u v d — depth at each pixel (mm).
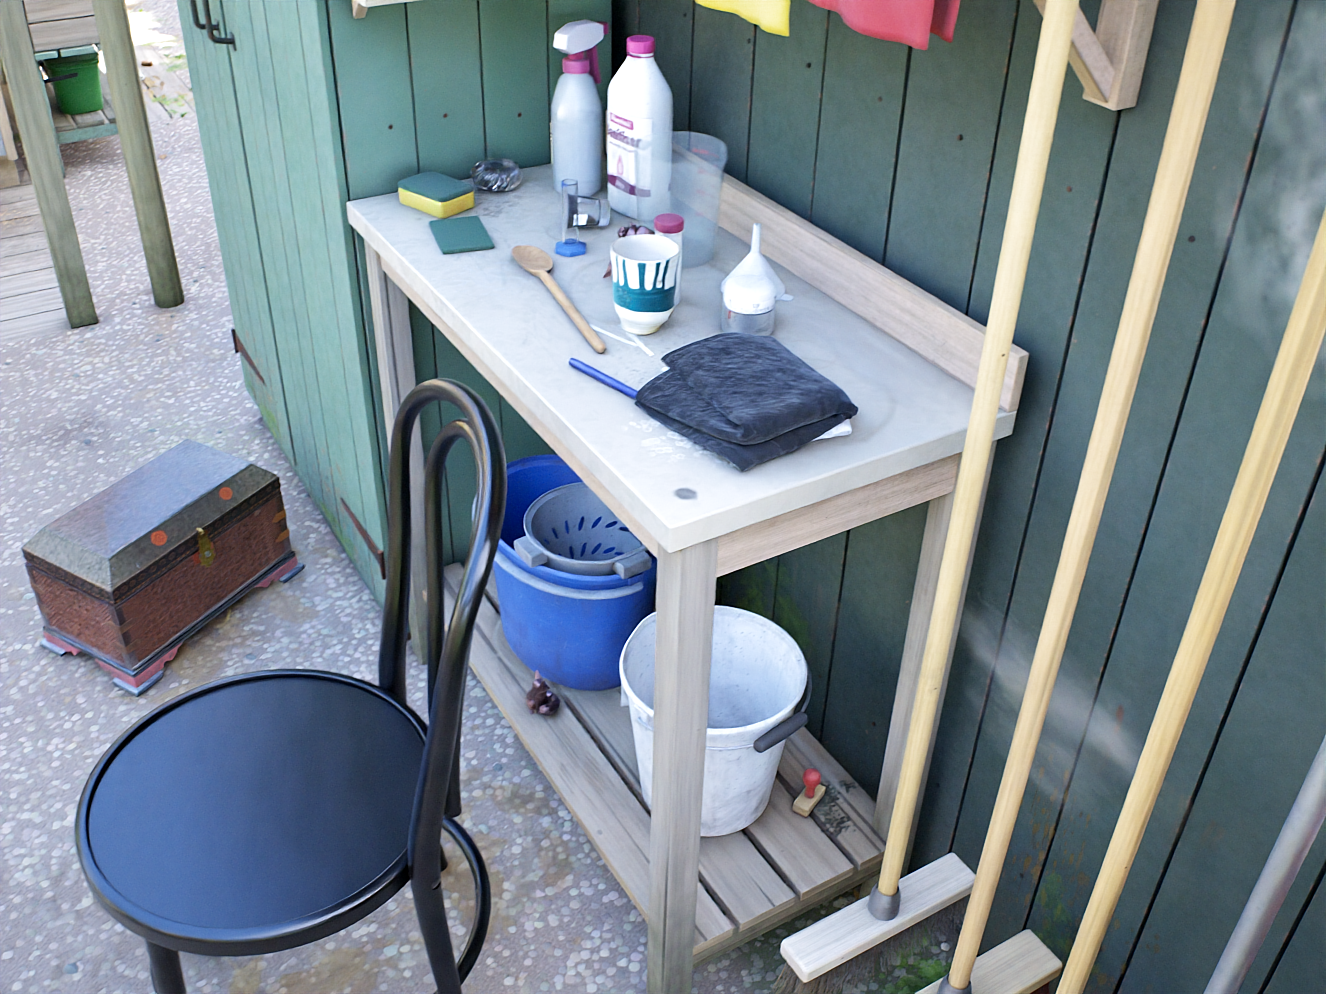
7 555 2503
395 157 1821
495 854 1930
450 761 1254
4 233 3793
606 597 1827
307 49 1746
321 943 1791
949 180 1406
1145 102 1150
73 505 2648
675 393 1333
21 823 1950
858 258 1515
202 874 1331
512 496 2087
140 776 1437
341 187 1807
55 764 2053
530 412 1479
